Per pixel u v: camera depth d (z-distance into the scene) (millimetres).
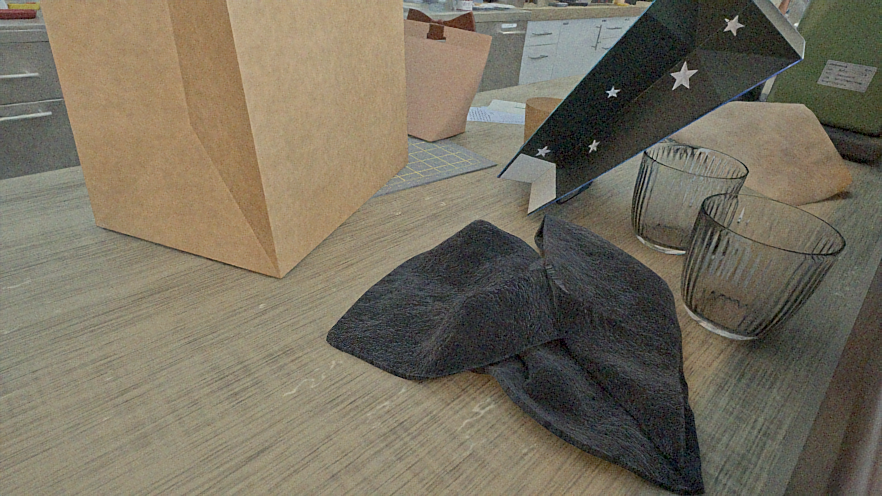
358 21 413
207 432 250
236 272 370
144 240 398
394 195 505
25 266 356
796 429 258
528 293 304
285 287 358
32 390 264
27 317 311
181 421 254
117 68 340
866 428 83
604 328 309
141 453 237
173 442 243
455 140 667
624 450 246
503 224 468
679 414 250
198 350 298
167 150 371
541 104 673
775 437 274
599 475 246
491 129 722
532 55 2986
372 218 459
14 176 1365
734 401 295
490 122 752
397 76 507
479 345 284
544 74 3162
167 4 319
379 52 461
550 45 3074
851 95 717
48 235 393
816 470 88
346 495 227
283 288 357
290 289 357
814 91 747
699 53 360
